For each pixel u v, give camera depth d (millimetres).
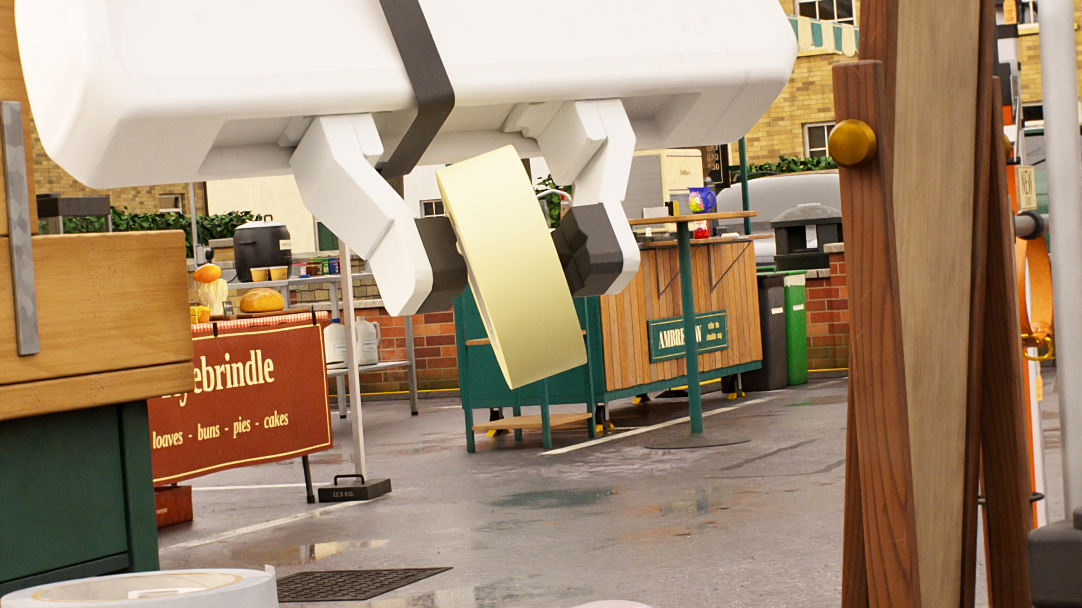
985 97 2642
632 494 9986
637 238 13973
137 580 1149
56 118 627
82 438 2177
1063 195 1673
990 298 2685
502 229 622
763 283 15954
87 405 2123
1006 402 2684
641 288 13967
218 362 9897
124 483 2231
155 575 1149
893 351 2284
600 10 687
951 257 2575
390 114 667
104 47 614
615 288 668
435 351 18258
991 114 2677
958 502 2644
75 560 2157
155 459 9452
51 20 629
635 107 707
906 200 2415
